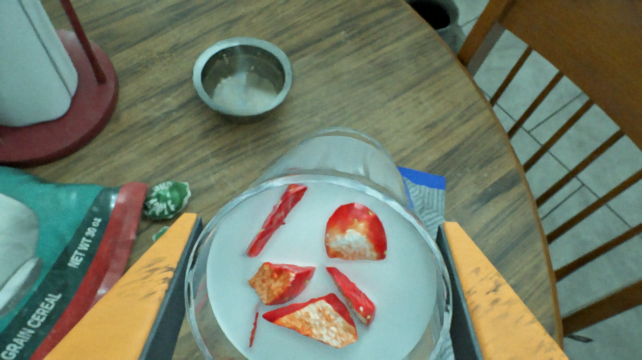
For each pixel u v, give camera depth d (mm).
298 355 142
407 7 758
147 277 120
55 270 466
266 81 666
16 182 513
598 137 1618
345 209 129
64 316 468
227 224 134
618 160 1579
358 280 134
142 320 108
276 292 131
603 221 1468
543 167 1546
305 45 706
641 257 1420
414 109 664
